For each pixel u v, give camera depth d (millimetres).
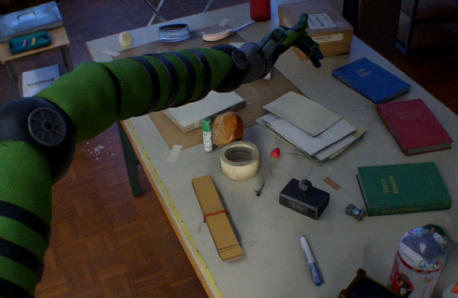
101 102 608
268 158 1437
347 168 1395
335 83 1700
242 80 843
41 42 2500
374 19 2402
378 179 1316
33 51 2444
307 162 1419
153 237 2234
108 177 2526
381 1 2384
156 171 1413
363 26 2343
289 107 1572
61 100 574
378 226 1238
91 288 2037
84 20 3829
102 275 2086
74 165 2600
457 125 1517
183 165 1428
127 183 2491
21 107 535
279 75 1744
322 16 1848
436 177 1311
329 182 1358
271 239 1223
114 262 2136
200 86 760
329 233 1229
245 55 846
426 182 1299
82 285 2049
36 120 530
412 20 3097
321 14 1860
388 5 2460
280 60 1817
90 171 2563
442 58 3257
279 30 833
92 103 598
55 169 547
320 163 1409
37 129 527
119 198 2417
